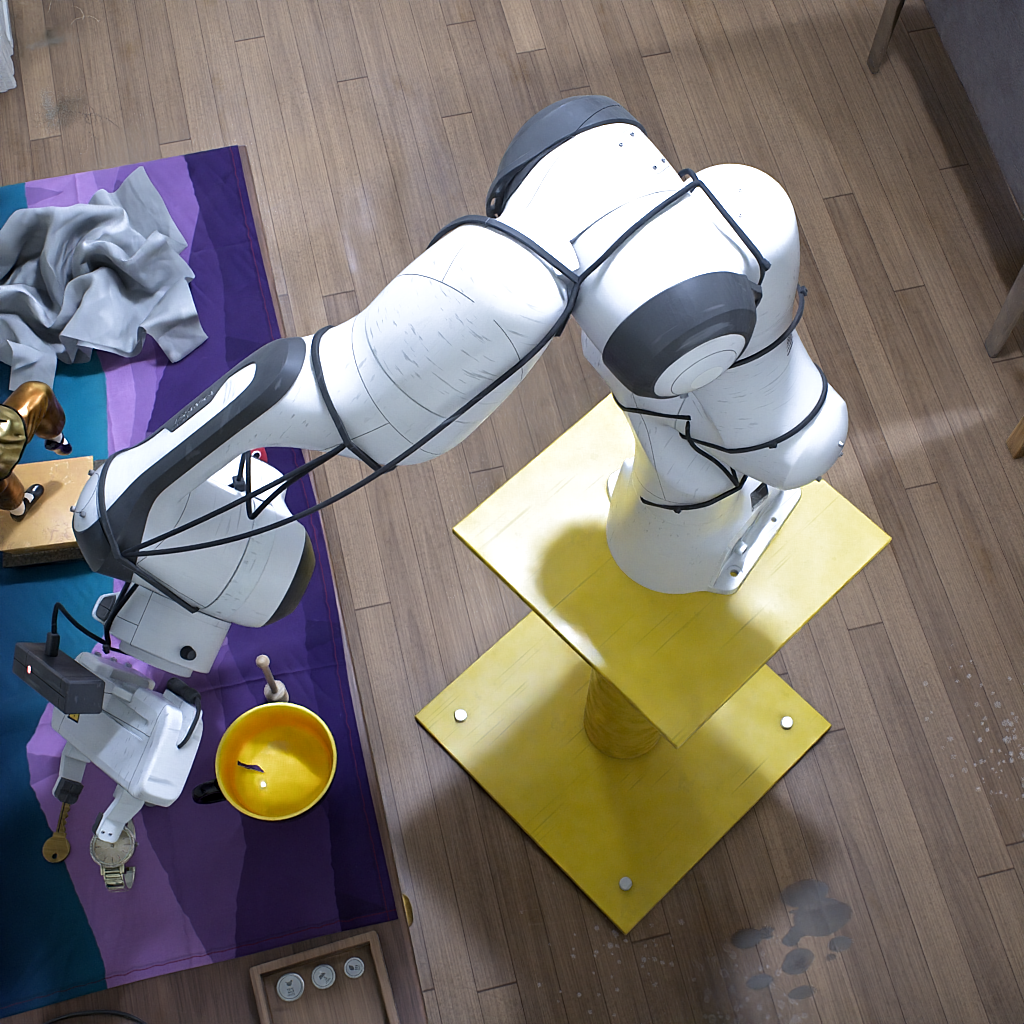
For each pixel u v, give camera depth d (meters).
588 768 2.192
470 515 1.597
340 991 1.295
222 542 1.008
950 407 2.476
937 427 2.460
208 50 2.786
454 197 2.648
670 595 1.560
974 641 2.299
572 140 0.955
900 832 2.170
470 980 2.073
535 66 2.780
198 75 2.760
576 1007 2.060
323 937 1.320
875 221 2.637
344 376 0.964
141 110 2.724
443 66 2.777
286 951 1.314
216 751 1.390
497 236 0.919
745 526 1.524
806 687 2.263
